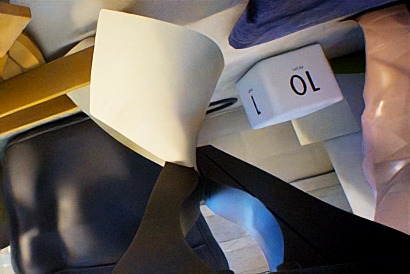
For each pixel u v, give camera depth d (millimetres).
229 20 172
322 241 70
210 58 102
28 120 181
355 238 68
